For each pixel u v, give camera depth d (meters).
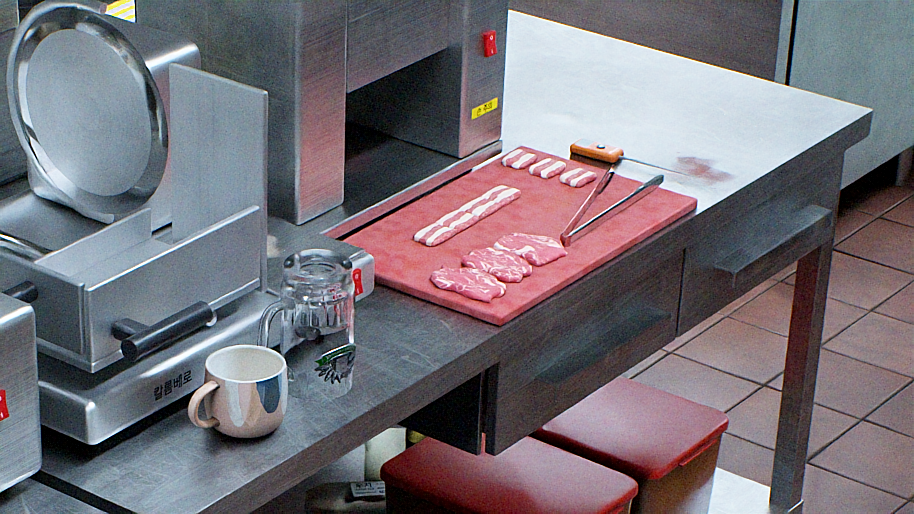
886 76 5.180
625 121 3.618
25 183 3.422
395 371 2.968
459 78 3.340
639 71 3.783
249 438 2.831
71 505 2.705
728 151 3.527
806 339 3.826
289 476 2.808
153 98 2.936
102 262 2.954
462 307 3.091
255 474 2.763
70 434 2.778
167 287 2.795
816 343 3.843
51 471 2.766
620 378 3.971
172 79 2.904
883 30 5.097
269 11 3.094
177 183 2.966
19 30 3.038
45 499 2.716
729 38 4.832
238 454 2.800
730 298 3.525
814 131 3.590
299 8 3.064
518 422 3.180
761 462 4.504
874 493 4.417
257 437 2.833
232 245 2.861
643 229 3.274
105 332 2.737
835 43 4.950
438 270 3.141
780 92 3.714
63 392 2.766
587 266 3.184
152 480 2.751
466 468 3.730
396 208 3.359
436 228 3.248
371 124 3.469
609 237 3.252
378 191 3.307
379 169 3.368
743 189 3.428
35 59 3.037
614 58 3.827
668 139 3.563
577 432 3.823
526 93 3.706
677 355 4.858
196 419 2.787
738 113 3.645
